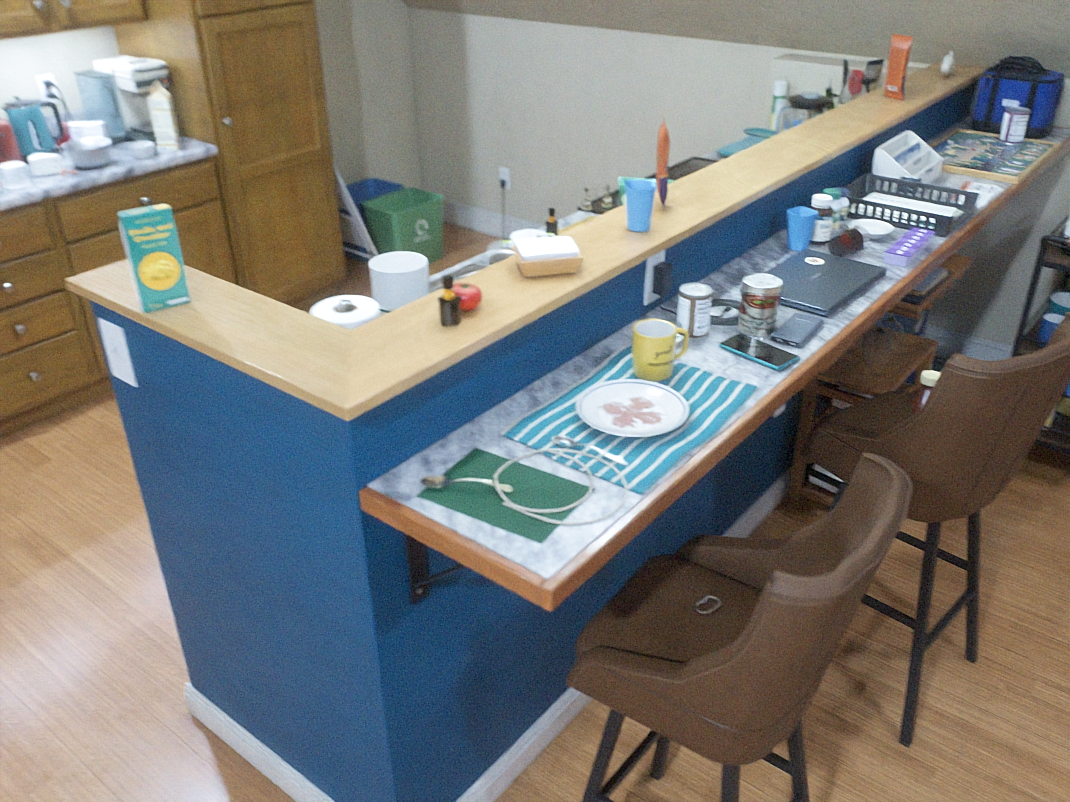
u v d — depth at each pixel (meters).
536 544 1.409
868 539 1.374
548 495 1.516
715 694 1.440
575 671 1.638
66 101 3.994
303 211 4.361
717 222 2.257
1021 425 2.007
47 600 2.851
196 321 1.680
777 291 1.959
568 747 2.357
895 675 2.550
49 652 2.663
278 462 1.663
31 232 3.419
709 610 1.719
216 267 4.085
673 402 1.737
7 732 2.420
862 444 2.125
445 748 2.005
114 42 4.076
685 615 1.719
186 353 1.720
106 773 2.307
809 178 2.615
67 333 3.650
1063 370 1.943
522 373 1.806
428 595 1.785
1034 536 3.058
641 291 2.070
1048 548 3.005
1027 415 1.990
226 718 2.331
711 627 1.692
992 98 3.359
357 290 4.872
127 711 2.475
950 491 2.051
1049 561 2.950
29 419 3.728
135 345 1.841
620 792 2.242
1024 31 3.273
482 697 2.063
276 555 1.814
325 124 4.301
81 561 3.009
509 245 2.847
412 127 5.592
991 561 2.954
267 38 3.941
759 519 3.115
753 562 1.781
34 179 3.502
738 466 2.859
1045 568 2.922
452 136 5.464
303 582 1.786
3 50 3.745
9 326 3.459
